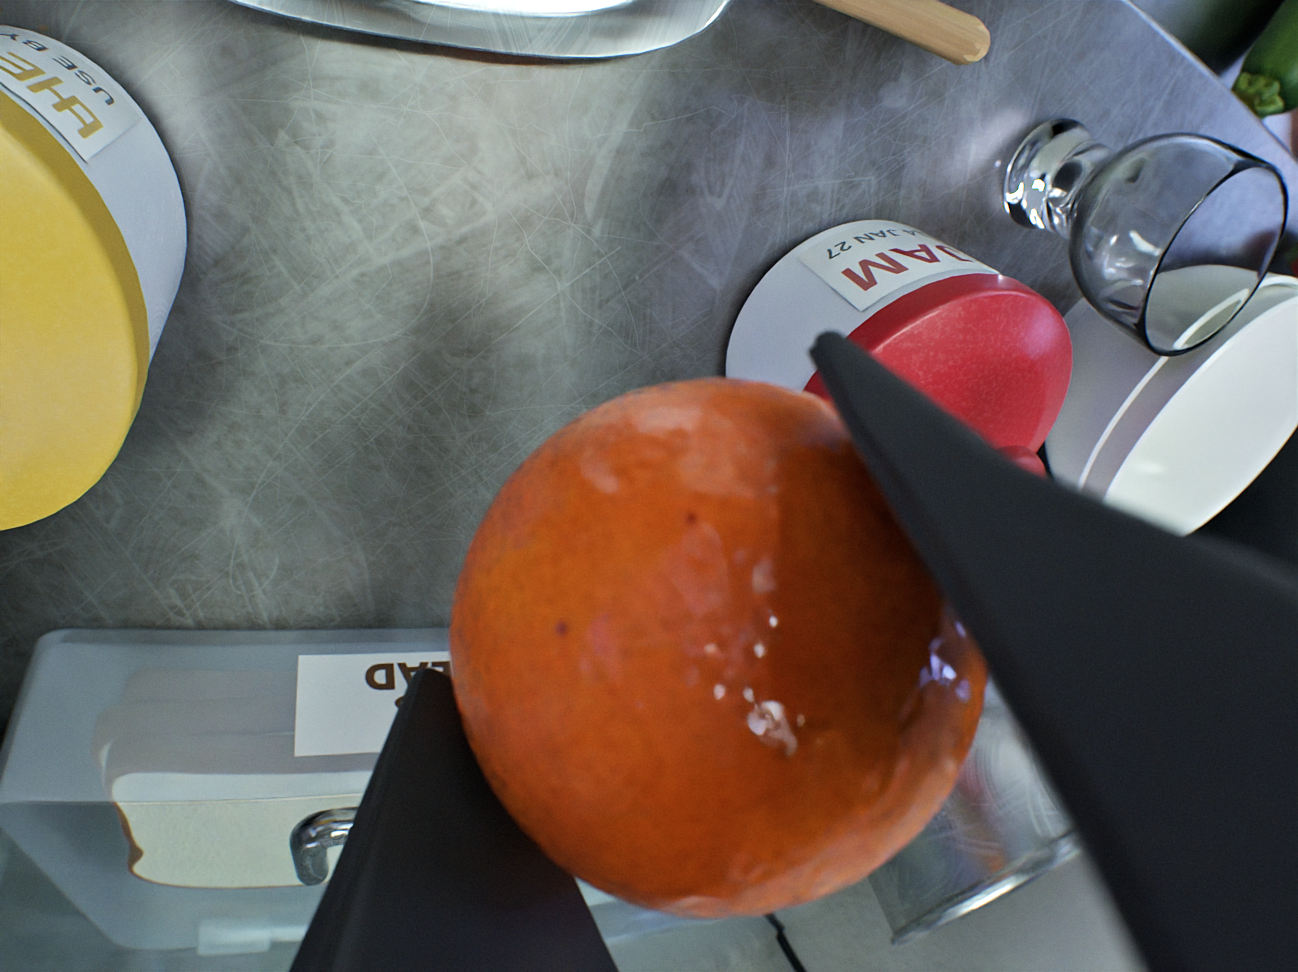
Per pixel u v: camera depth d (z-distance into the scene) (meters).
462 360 0.180
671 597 0.051
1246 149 0.212
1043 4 0.157
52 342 0.087
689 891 0.054
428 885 0.066
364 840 0.065
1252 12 0.228
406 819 0.069
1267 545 0.257
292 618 0.224
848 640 0.051
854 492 0.057
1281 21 0.218
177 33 0.110
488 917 0.068
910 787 0.053
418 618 0.243
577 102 0.146
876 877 0.275
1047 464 0.306
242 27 0.114
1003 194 0.196
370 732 0.203
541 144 0.150
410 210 0.150
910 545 0.056
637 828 0.051
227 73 0.119
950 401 0.156
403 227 0.152
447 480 0.206
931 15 0.132
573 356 0.190
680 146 0.160
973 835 0.243
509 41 0.125
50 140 0.078
